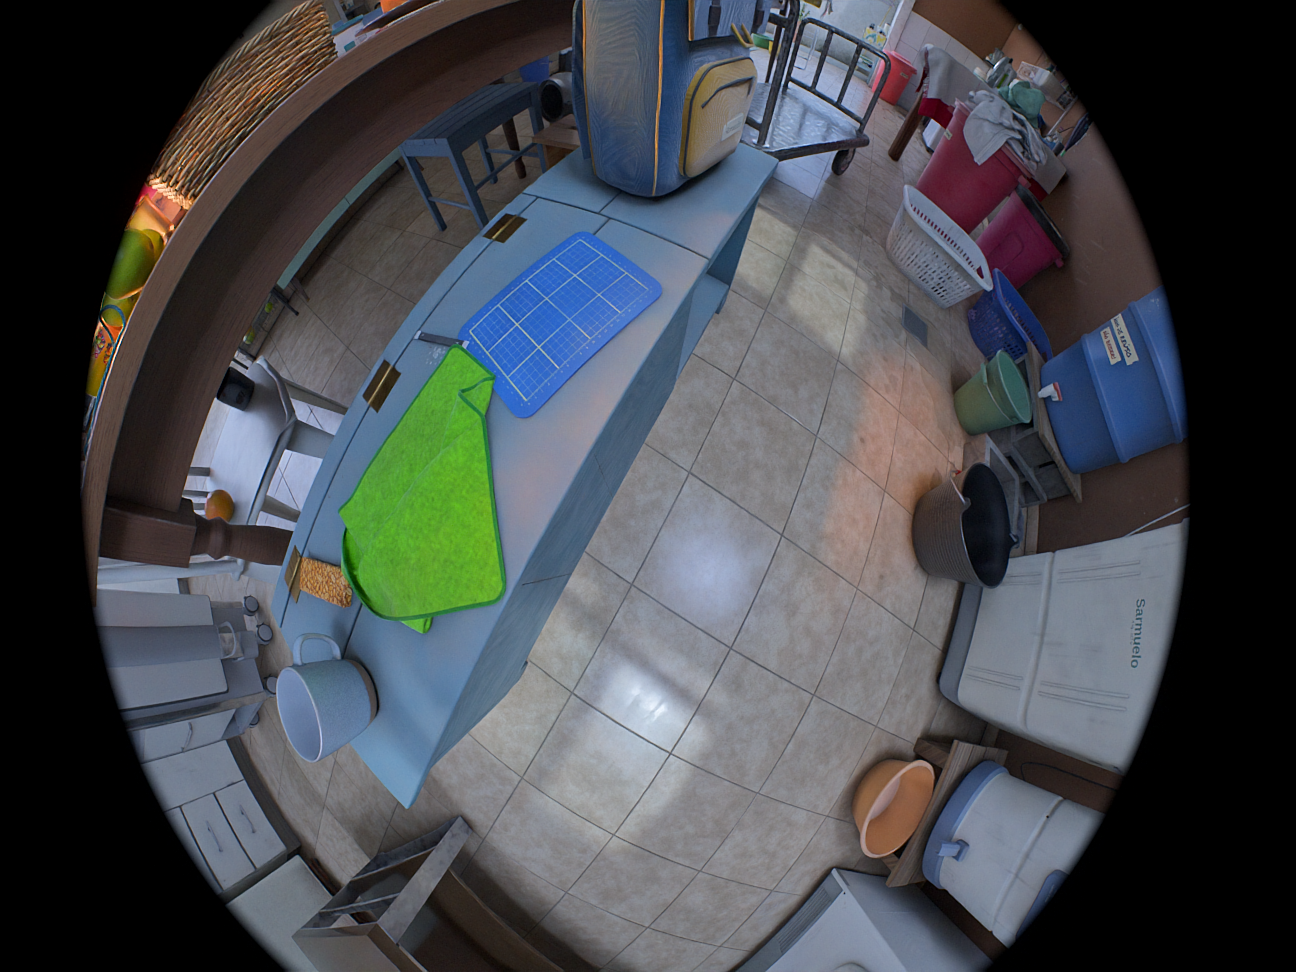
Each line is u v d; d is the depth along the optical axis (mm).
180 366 105
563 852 550
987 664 448
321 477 306
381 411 325
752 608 703
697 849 553
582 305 345
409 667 259
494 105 571
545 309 345
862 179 1169
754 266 939
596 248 368
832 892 418
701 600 711
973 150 511
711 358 850
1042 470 582
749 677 666
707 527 748
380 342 898
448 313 355
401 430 315
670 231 380
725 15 159
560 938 453
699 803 590
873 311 912
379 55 120
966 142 530
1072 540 454
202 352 130
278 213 154
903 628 671
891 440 797
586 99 269
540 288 354
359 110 165
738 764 613
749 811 577
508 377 325
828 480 771
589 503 497
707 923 472
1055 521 559
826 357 858
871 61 1763
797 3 283
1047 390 464
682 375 838
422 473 283
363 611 270
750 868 525
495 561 283
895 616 683
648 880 527
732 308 892
